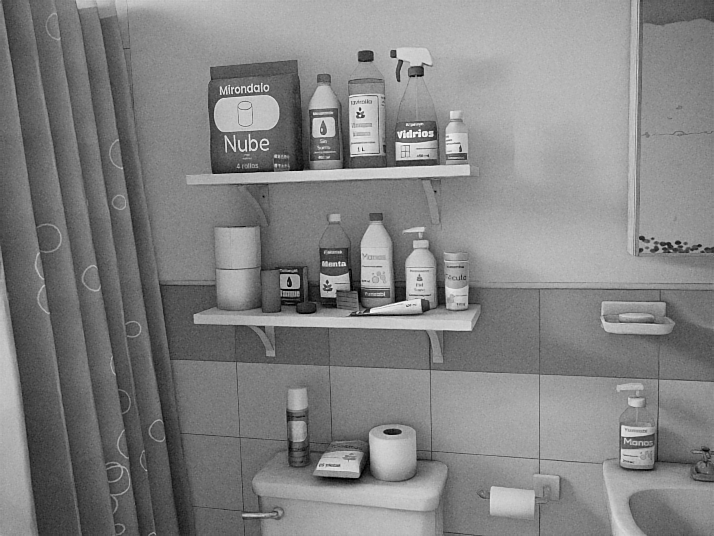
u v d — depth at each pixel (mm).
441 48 1517
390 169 1369
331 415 1684
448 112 1529
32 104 1382
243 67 1549
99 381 1509
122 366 1586
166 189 1733
